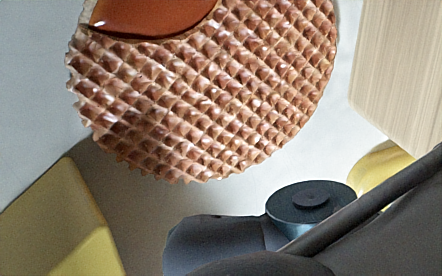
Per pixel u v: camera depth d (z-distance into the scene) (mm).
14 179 186
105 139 191
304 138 242
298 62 215
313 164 252
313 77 223
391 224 52
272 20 199
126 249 221
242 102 207
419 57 203
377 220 56
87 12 172
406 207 55
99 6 172
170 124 197
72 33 175
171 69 188
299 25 207
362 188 261
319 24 211
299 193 98
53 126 185
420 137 210
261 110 215
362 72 230
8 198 188
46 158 188
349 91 239
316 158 251
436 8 193
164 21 181
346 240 53
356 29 230
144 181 211
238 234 91
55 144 188
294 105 222
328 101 240
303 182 102
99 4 172
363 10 224
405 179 57
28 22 167
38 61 173
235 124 212
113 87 183
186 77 192
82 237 165
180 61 187
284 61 209
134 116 190
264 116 216
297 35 207
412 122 212
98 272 171
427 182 58
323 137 248
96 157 197
